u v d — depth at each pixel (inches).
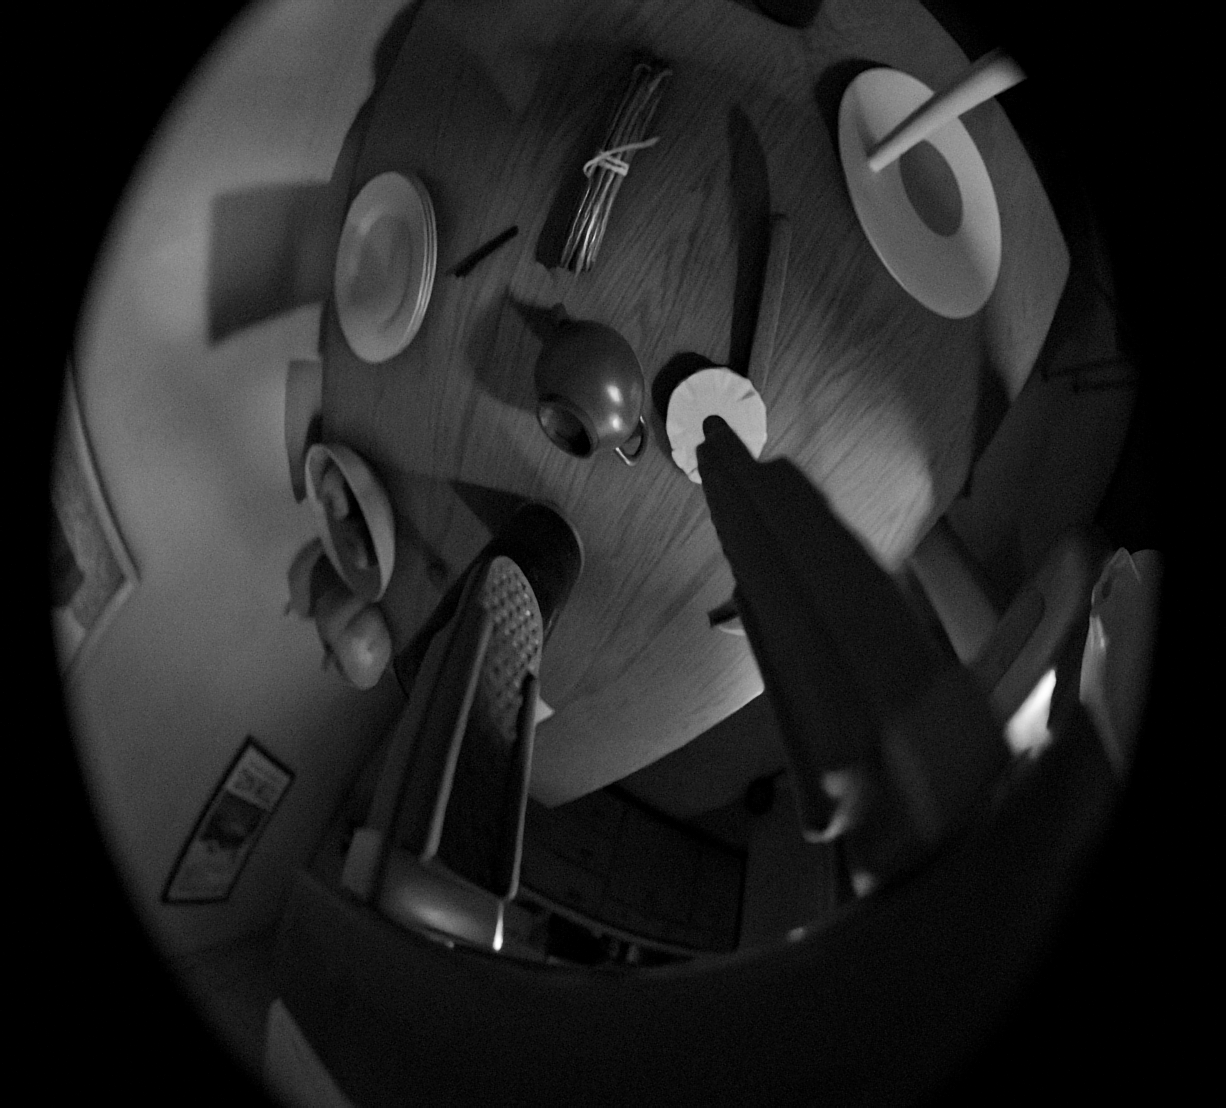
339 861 45.92
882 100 2.91
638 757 20.56
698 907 69.15
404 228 9.27
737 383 8.89
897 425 8.00
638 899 64.69
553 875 59.87
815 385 8.71
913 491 8.57
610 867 67.82
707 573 12.94
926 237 4.52
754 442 9.43
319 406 17.19
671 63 5.02
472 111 7.03
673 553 13.03
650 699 17.36
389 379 13.51
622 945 63.06
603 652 16.76
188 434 6.46
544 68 5.93
